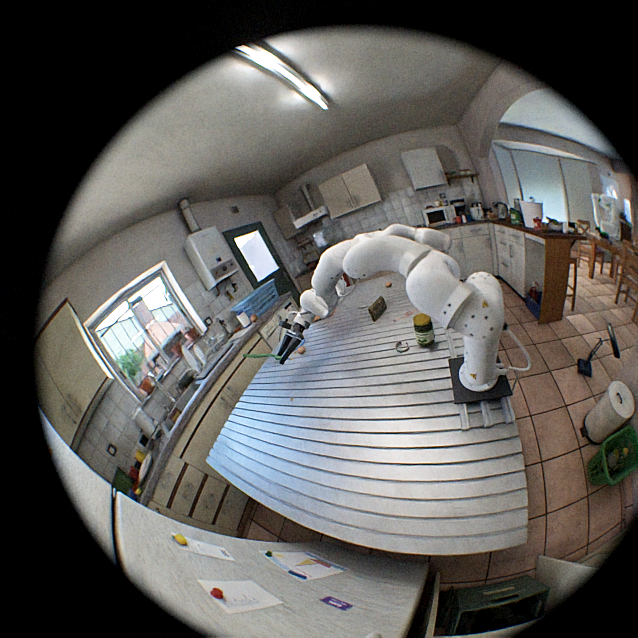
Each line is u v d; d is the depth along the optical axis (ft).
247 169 3.811
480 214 5.673
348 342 3.120
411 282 0.996
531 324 4.384
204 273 4.290
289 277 8.940
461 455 1.195
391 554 1.886
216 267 4.452
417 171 5.296
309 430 1.995
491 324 0.838
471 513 0.805
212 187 3.494
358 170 5.735
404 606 0.393
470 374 1.480
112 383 1.597
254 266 6.861
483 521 0.711
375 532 0.972
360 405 2.025
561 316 3.692
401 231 2.510
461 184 5.707
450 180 5.745
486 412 1.314
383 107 2.377
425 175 5.342
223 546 0.701
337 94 1.488
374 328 3.170
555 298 3.457
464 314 0.902
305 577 0.729
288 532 2.630
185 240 3.682
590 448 1.271
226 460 1.977
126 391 1.985
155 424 2.321
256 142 2.540
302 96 1.275
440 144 4.468
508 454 0.996
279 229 8.286
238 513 2.737
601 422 1.126
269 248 7.644
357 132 3.995
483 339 0.940
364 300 4.262
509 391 1.305
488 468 1.004
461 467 1.120
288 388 2.774
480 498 0.881
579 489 0.941
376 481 1.338
